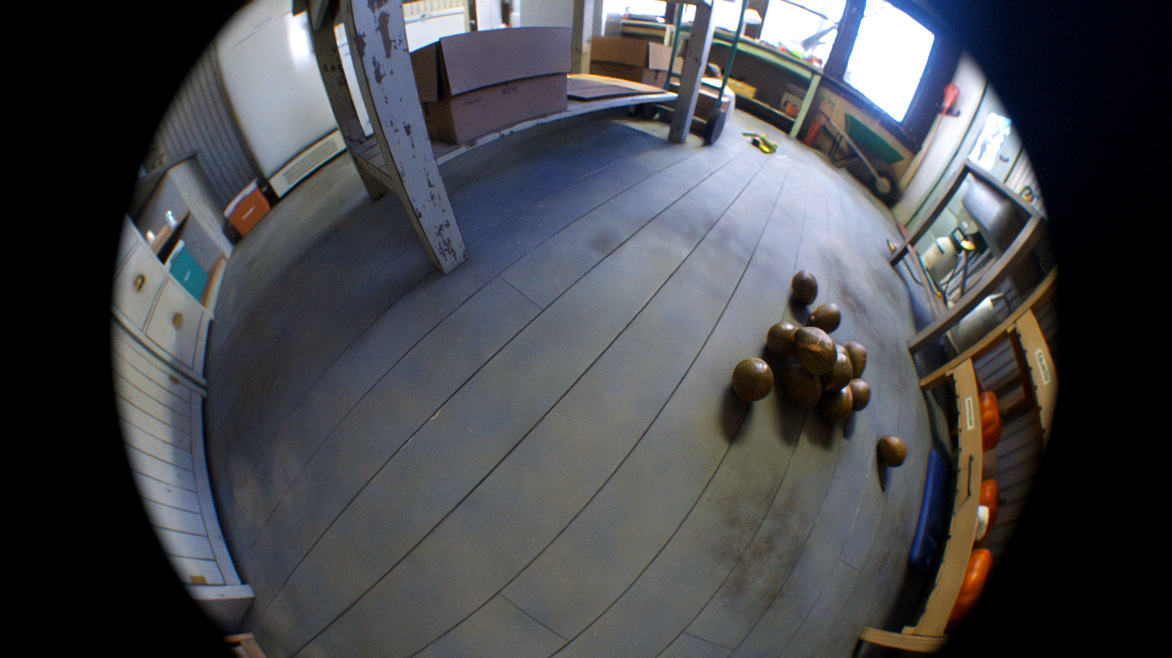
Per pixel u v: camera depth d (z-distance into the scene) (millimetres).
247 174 641
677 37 723
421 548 267
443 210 415
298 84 436
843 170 1605
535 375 423
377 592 204
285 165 747
